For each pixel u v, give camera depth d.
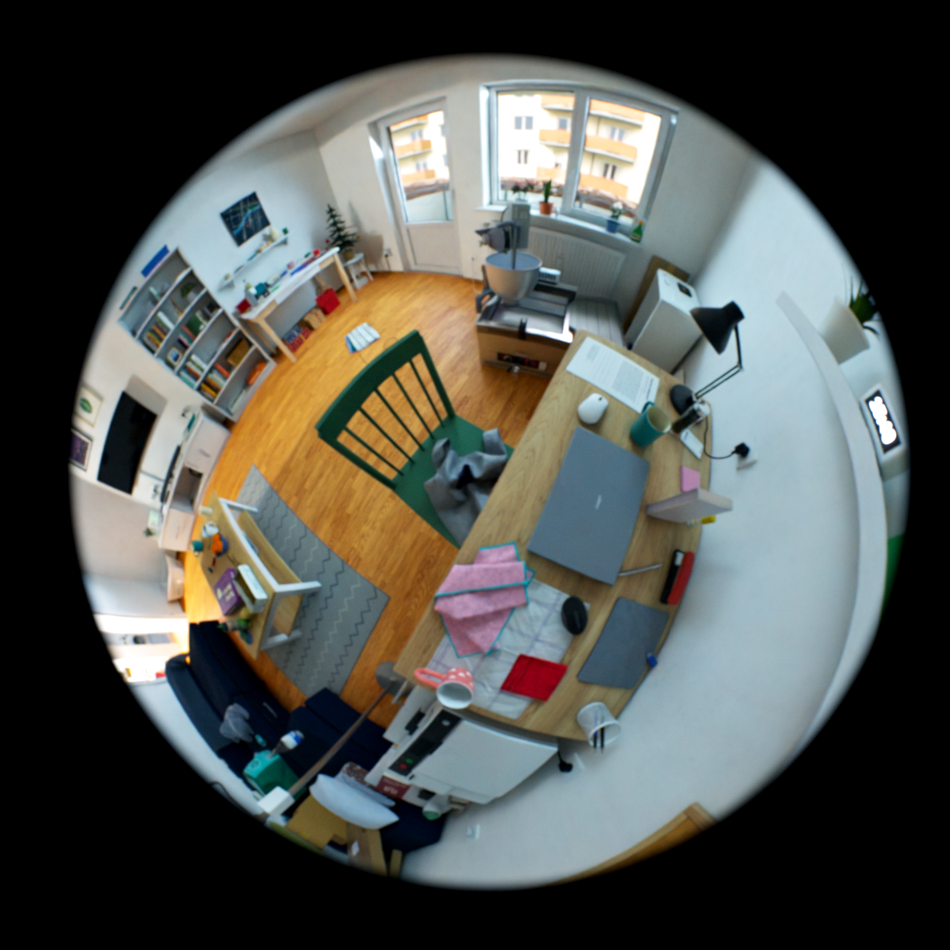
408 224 1.525
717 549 0.406
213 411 1.354
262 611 0.661
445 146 0.603
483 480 0.847
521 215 0.693
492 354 1.449
